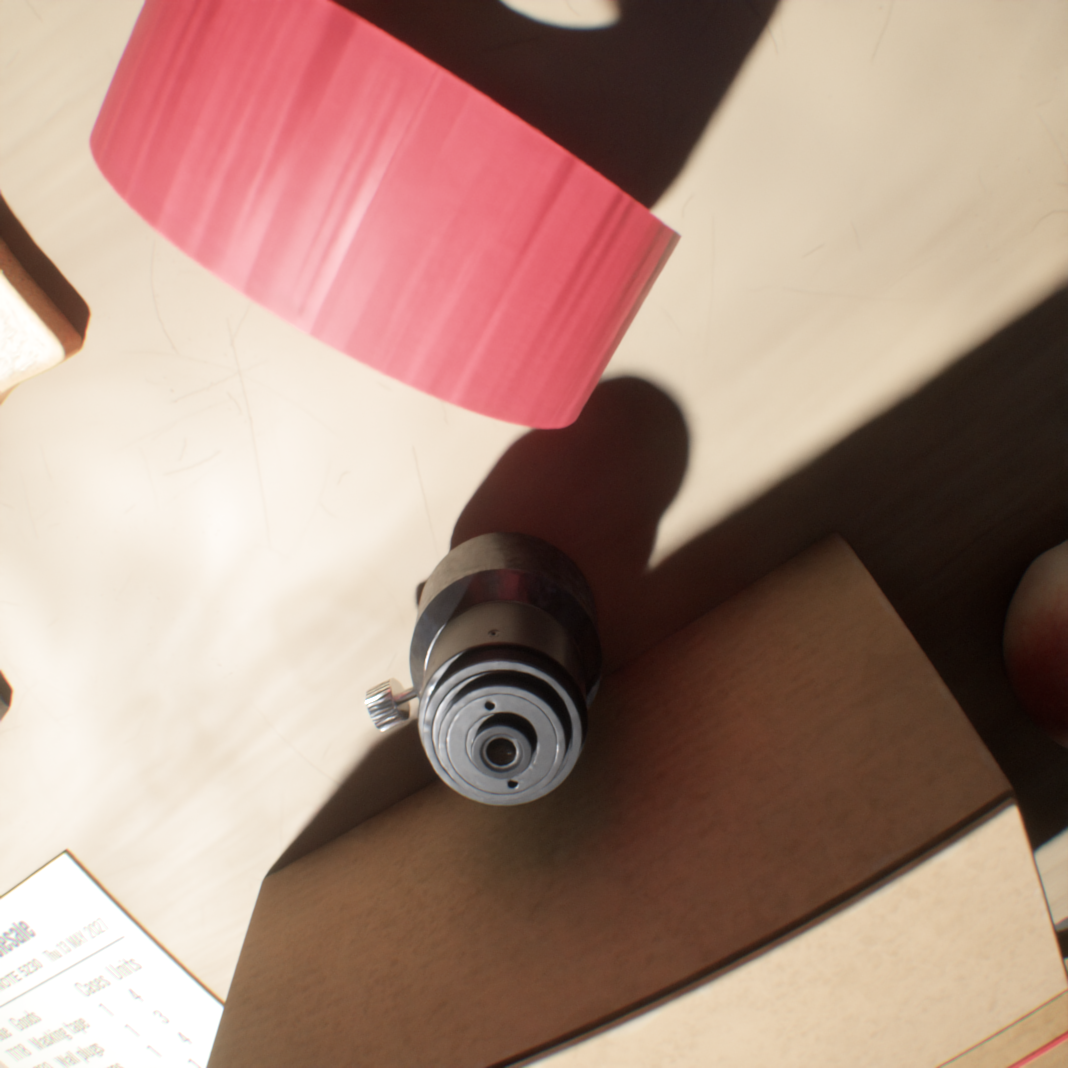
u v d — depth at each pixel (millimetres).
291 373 293
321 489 308
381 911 304
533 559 278
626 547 319
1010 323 289
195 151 138
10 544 314
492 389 166
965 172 269
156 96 141
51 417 295
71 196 266
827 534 317
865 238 278
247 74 133
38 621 327
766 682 275
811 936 193
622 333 195
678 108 263
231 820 365
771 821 228
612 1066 210
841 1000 203
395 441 302
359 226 141
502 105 262
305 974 299
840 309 287
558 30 253
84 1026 424
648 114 263
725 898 217
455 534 316
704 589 326
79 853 375
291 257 142
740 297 286
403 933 286
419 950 274
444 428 301
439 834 322
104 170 150
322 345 289
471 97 134
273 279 143
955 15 249
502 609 260
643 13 251
